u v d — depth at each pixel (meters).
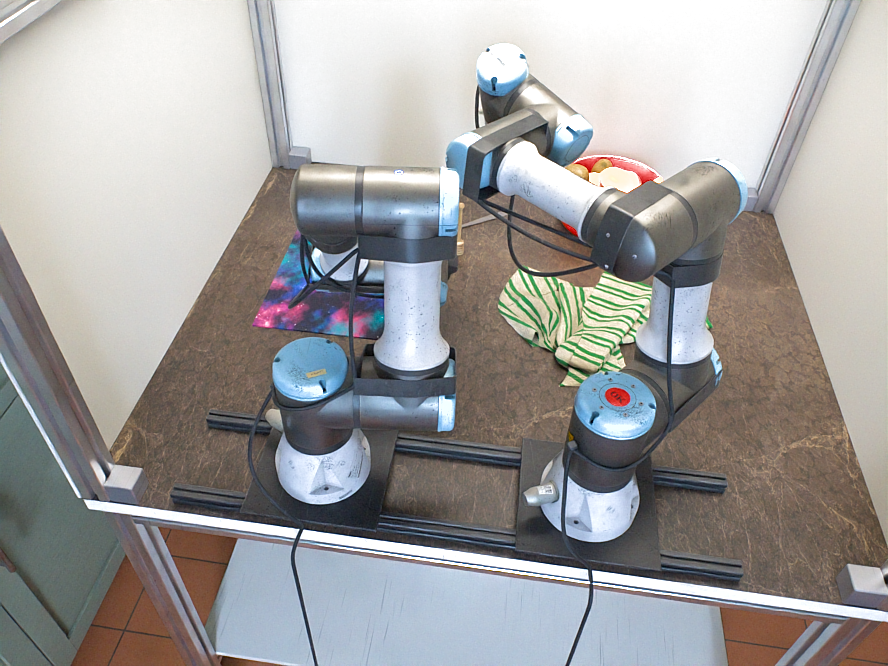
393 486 1.003
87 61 0.883
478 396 1.125
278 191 1.530
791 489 1.010
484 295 1.298
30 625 1.363
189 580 1.791
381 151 1.576
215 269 1.339
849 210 1.162
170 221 1.147
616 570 0.918
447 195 0.734
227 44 1.287
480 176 0.794
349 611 1.500
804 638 1.041
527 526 0.932
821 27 1.262
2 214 0.766
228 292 1.293
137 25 0.986
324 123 1.549
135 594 1.762
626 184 1.366
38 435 1.332
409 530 0.938
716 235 0.753
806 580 0.912
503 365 1.174
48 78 0.815
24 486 1.309
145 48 1.014
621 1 1.295
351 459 0.936
